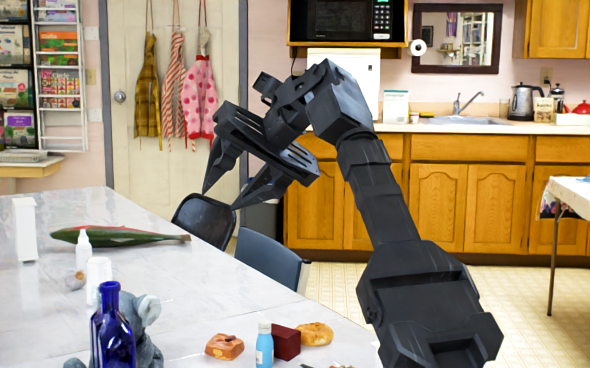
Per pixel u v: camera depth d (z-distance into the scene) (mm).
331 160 4296
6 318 1624
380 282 602
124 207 2749
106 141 4934
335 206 4325
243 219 4989
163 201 5003
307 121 805
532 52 4378
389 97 4242
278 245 2170
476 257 4434
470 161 4254
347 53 4241
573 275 4260
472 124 4607
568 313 3645
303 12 4709
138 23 4776
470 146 4216
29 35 4749
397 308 571
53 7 4732
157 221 2534
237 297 1774
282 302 1739
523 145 4199
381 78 4771
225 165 807
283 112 811
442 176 4266
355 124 708
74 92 4840
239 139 799
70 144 4940
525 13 4386
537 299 3846
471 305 587
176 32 4702
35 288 1826
